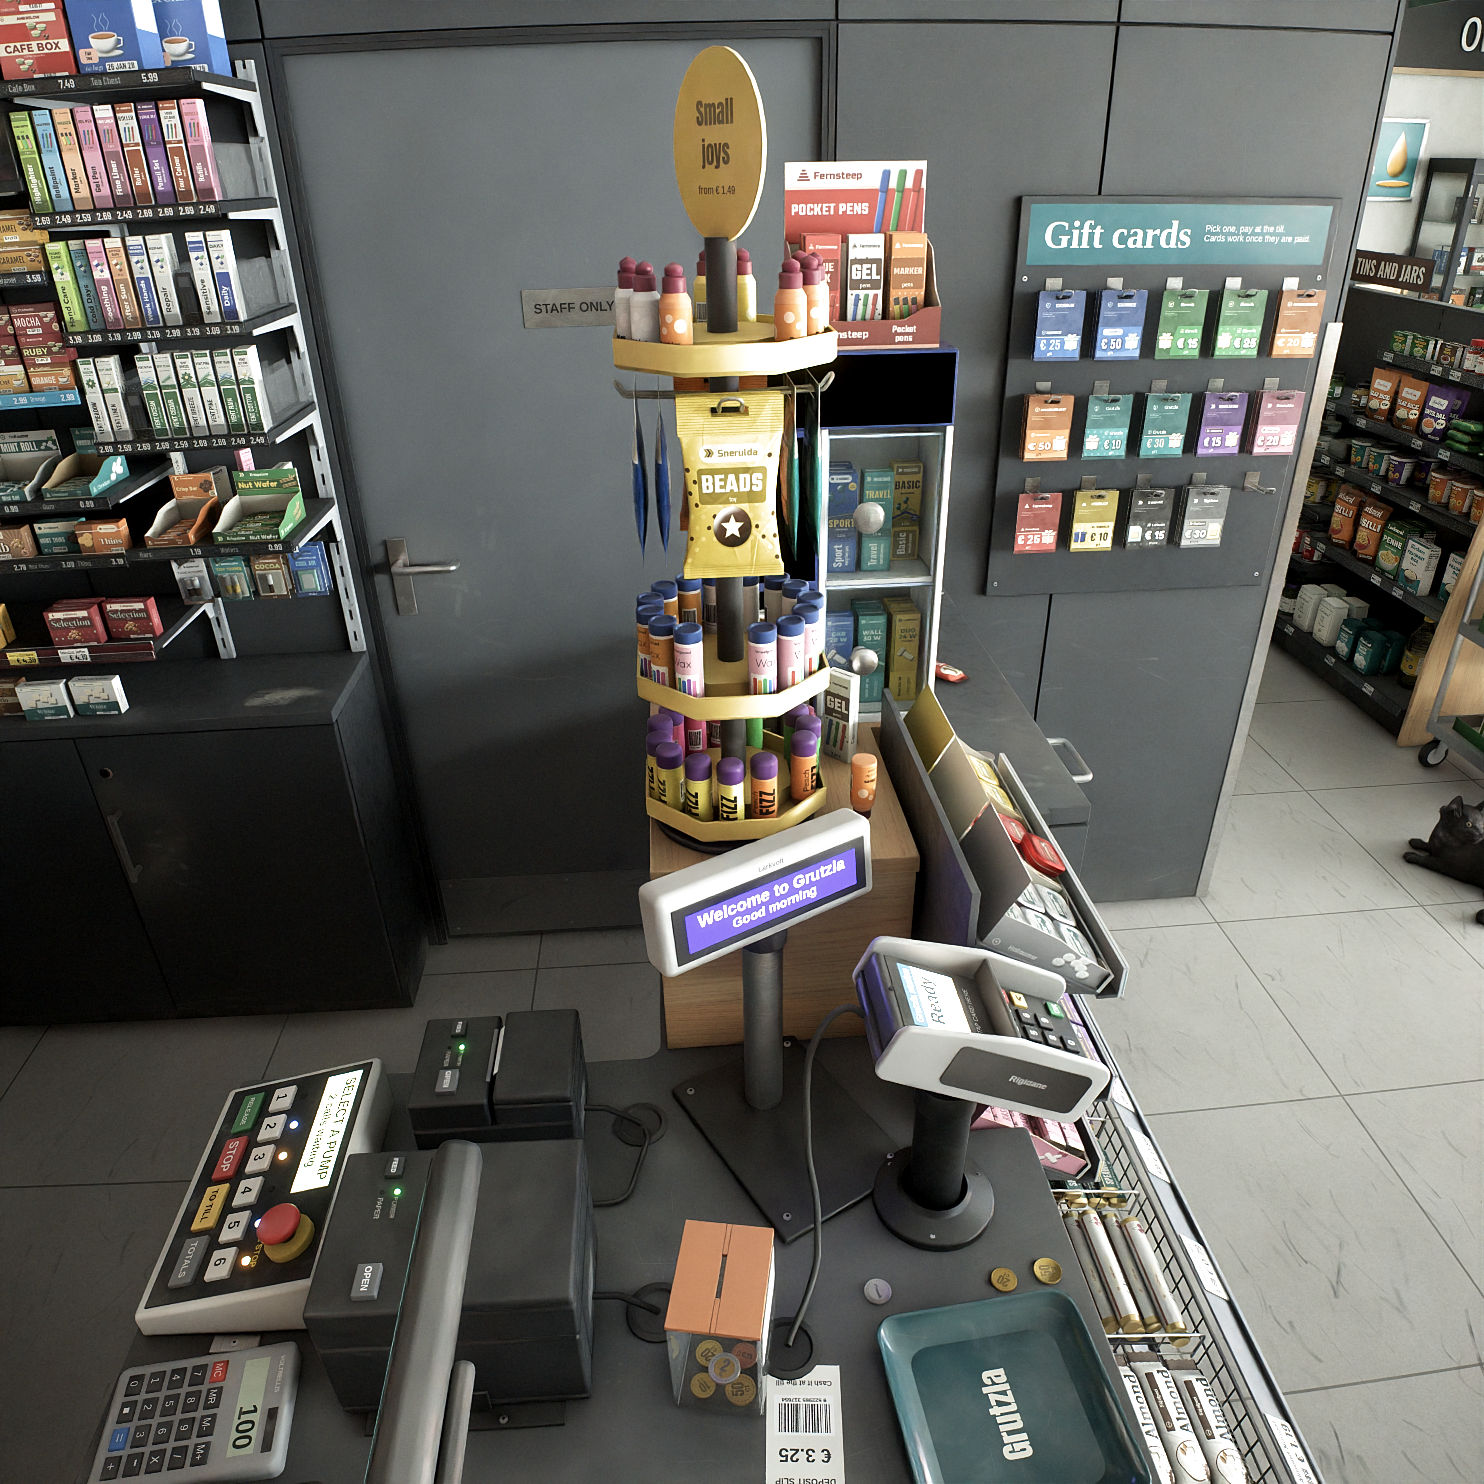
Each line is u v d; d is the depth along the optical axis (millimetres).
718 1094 1048
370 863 2237
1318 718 3695
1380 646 3616
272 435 1785
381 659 2309
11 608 2135
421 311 1980
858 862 942
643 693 966
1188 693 2501
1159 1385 888
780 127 1870
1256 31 1821
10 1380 1698
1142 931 2699
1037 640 2402
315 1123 959
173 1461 728
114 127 1526
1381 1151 2064
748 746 1116
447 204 1893
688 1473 740
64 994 2332
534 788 2520
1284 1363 1695
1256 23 1815
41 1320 1797
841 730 1152
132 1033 2439
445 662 2343
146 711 2047
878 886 1027
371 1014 2491
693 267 1978
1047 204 1932
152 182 1578
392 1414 417
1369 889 2822
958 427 2148
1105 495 2163
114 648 1931
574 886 2670
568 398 2082
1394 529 3519
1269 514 2271
